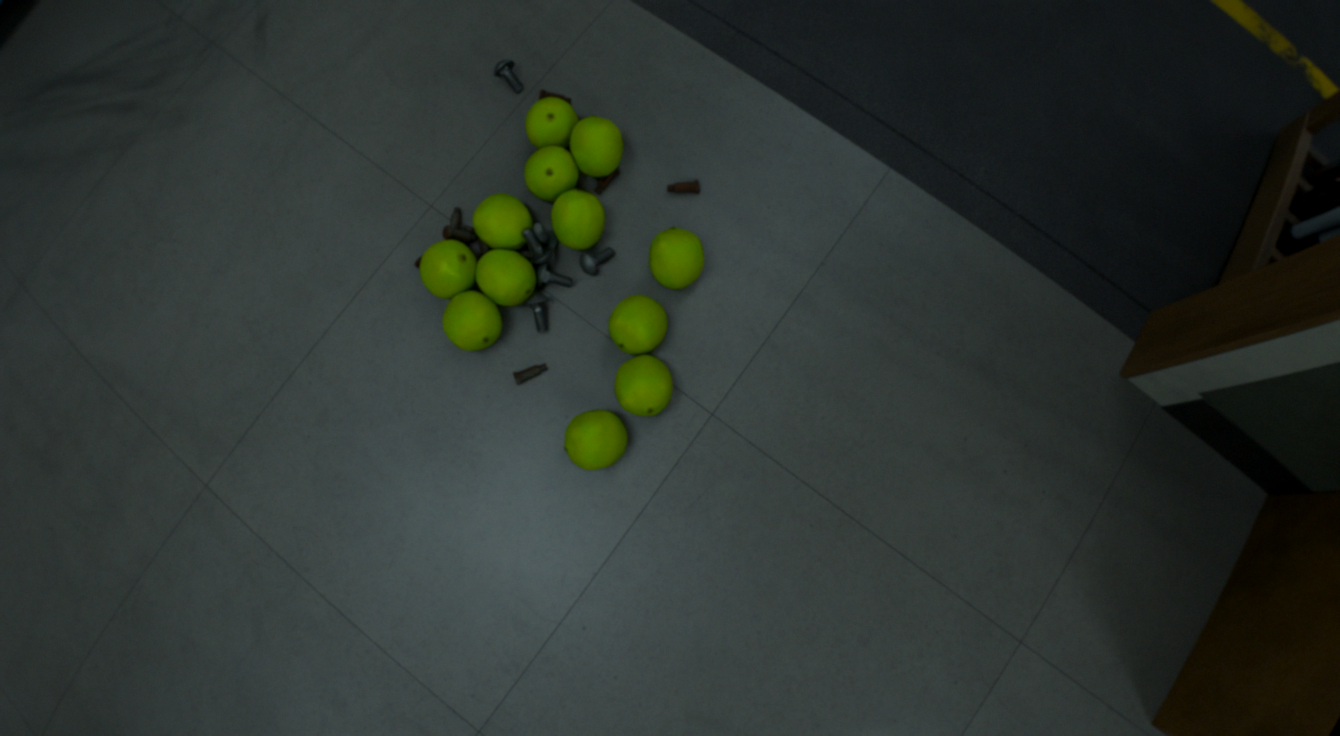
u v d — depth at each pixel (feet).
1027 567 2.450
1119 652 2.378
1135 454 2.531
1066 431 2.553
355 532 2.492
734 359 2.619
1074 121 2.827
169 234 2.746
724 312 2.658
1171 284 2.673
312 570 2.463
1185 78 2.880
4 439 2.564
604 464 2.395
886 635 2.407
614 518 2.499
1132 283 2.675
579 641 2.411
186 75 2.910
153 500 2.515
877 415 2.571
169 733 2.329
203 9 2.986
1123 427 2.553
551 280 2.632
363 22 2.947
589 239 2.575
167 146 2.834
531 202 2.757
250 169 2.802
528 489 2.522
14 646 2.380
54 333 2.660
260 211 2.761
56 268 2.722
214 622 2.420
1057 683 2.360
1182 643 2.378
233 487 2.526
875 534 2.481
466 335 2.450
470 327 2.441
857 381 2.599
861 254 2.703
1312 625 1.882
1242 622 2.213
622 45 2.905
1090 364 2.606
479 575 2.460
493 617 2.429
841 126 2.820
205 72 2.910
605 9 2.945
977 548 2.467
